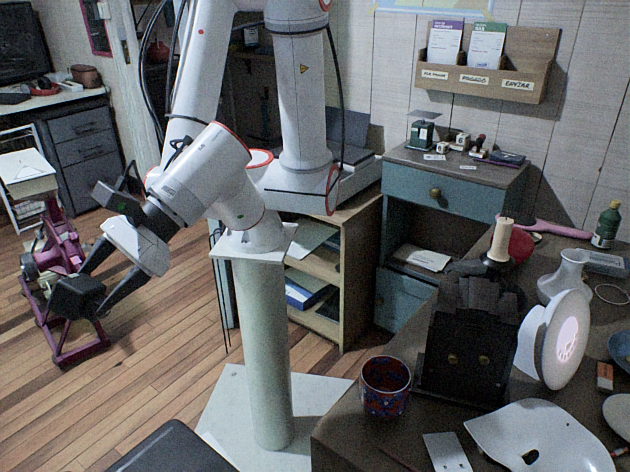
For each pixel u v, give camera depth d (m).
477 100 1.524
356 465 0.668
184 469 0.768
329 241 1.942
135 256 0.595
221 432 1.552
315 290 2.031
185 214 0.628
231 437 1.535
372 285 1.894
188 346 1.920
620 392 0.768
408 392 0.697
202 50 0.775
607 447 0.683
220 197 0.686
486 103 1.510
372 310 1.973
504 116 1.492
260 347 1.258
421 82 1.549
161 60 3.341
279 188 1.002
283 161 0.974
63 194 2.830
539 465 0.646
